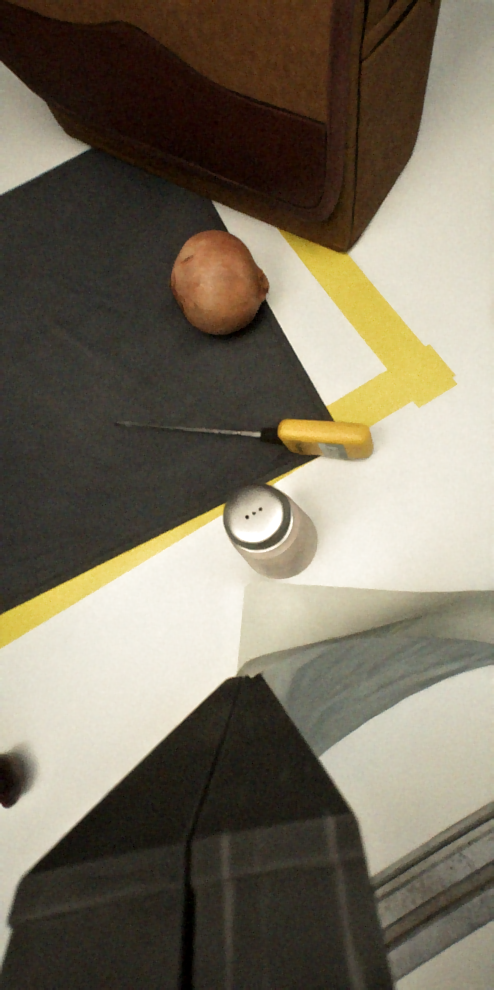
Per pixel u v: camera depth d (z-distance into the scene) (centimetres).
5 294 49.7
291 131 34.3
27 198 52.3
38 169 53.1
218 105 35.8
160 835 8.5
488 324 40.7
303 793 8.9
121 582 40.3
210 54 33.1
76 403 45.3
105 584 40.5
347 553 37.9
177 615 38.9
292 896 7.6
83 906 7.8
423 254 43.2
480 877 29.8
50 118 54.5
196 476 41.5
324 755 34.7
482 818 31.5
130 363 45.4
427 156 45.6
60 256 49.8
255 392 42.6
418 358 40.9
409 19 32.4
